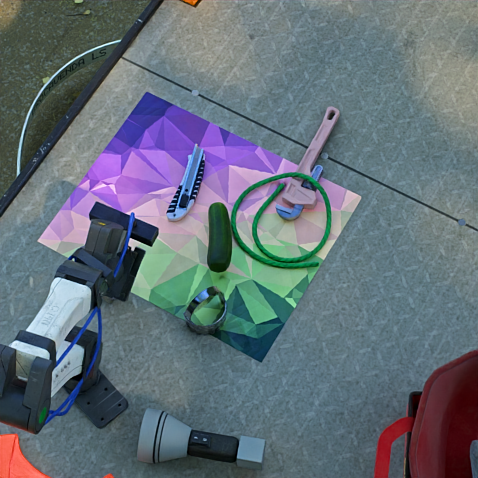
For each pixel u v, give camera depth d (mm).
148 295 2374
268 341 2325
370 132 2534
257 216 2437
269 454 2225
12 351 1925
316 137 2510
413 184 2476
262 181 2473
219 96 2582
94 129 2550
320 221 2440
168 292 2376
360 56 2621
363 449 2226
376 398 2270
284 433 2243
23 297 2378
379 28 2654
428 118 2547
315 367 2300
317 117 2553
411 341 2320
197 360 2311
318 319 2345
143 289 2380
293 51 2631
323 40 2642
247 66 2615
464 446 2213
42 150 2515
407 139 2524
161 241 2427
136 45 2646
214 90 2589
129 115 2564
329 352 2314
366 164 2499
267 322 2343
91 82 2590
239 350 2318
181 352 2319
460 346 2314
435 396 2149
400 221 2438
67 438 2247
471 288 2368
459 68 2602
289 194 2448
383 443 2097
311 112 2559
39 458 2230
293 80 2597
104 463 2224
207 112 2564
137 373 2302
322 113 2557
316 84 2591
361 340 2323
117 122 2557
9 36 3870
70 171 2505
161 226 2442
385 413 2257
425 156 2505
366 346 2318
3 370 1921
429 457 2129
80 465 2223
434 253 2404
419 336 2325
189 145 2527
